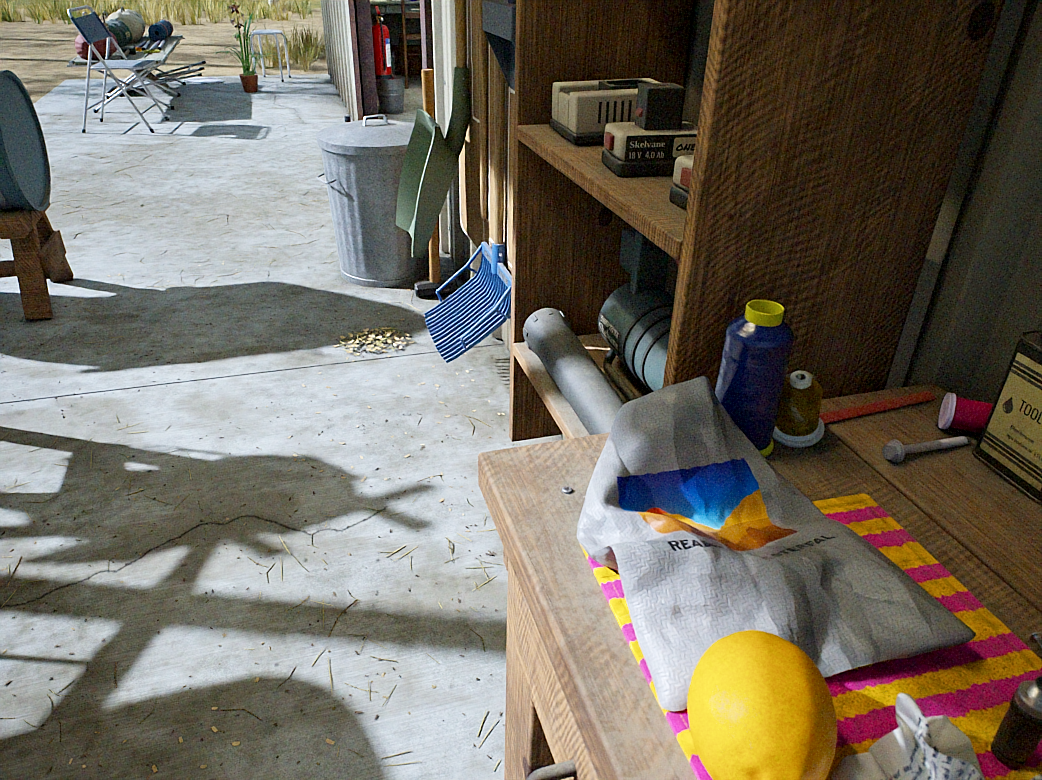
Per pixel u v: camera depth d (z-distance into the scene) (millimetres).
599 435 702
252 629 1575
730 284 739
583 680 468
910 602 481
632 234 1188
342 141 2845
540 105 1170
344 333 2770
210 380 2458
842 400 765
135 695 1433
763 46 628
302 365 2556
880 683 464
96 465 2053
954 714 446
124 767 1309
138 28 6712
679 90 893
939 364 803
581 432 1120
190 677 1470
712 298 741
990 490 641
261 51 7730
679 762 422
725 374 647
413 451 2136
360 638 1560
